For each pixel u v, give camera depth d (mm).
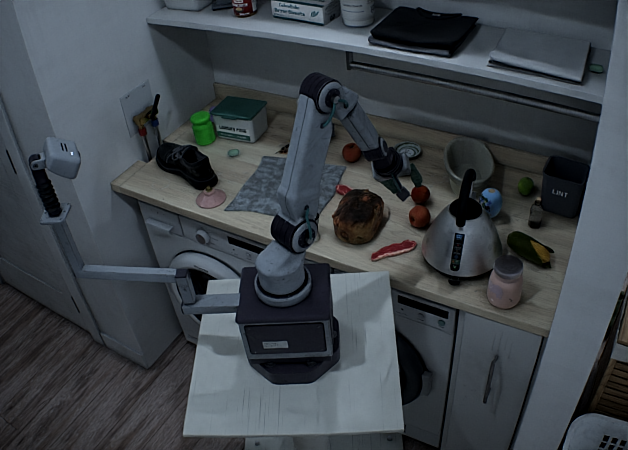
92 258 2277
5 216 2566
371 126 1331
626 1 820
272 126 2356
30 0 1646
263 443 2309
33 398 2537
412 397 2002
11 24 1658
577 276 1175
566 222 1805
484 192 1801
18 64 1763
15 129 2015
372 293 1634
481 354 1697
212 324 1594
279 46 2261
